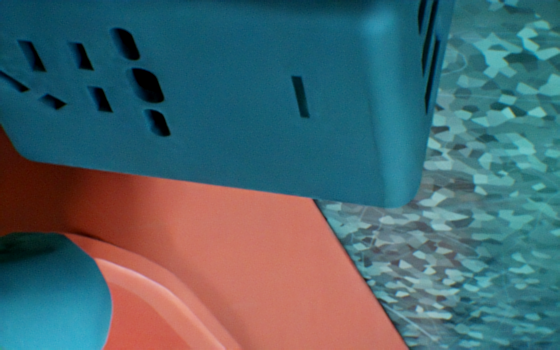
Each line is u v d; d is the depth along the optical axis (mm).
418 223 348
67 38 201
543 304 374
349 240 365
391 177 217
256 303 301
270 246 311
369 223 354
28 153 236
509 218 336
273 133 212
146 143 224
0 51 208
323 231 345
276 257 314
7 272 106
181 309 259
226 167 225
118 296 422
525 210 330
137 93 212
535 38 270
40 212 258
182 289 258
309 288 333
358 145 210
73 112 220
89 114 219
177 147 223
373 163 214
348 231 360
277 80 199
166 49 198
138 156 228
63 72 210
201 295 275
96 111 218
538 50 273
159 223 262
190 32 193
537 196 323
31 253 109
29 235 113
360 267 378
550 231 337
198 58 198
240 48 193
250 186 229
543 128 297
